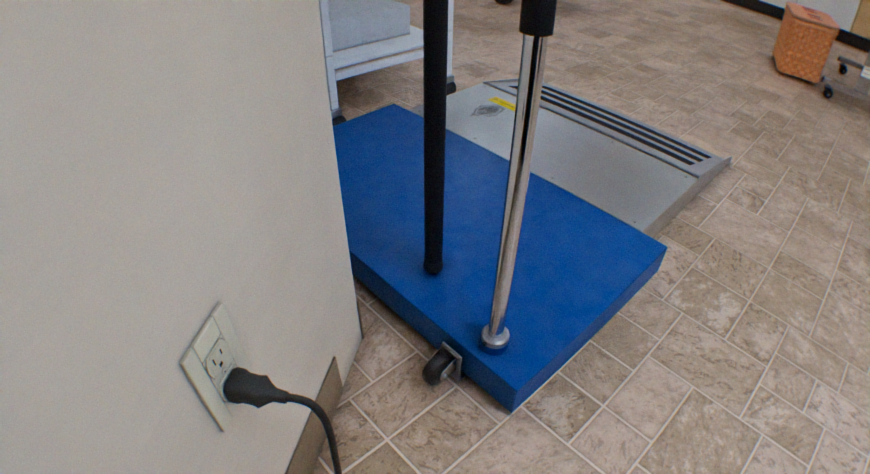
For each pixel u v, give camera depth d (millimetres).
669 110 1684
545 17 434
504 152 1244
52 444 235
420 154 1234
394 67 1947
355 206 1065
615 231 1001
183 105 327
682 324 919
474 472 704
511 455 724
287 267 546
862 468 646
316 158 584
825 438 700
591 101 1700
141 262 308
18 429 210
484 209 1057
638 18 2703
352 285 802
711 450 710
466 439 747
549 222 1023
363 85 1803
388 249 957
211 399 405
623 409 780
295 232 555
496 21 2496
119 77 261
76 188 243
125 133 275
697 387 805
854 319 906
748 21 2954
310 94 538
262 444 528
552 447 732
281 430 579
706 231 1145
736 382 808
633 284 899
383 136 1307
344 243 734
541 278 896
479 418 775
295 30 475
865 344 851
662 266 1049
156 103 299
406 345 890
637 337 898
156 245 321
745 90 1898
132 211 293
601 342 891
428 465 713
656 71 1995
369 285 957
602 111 1582
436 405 795
